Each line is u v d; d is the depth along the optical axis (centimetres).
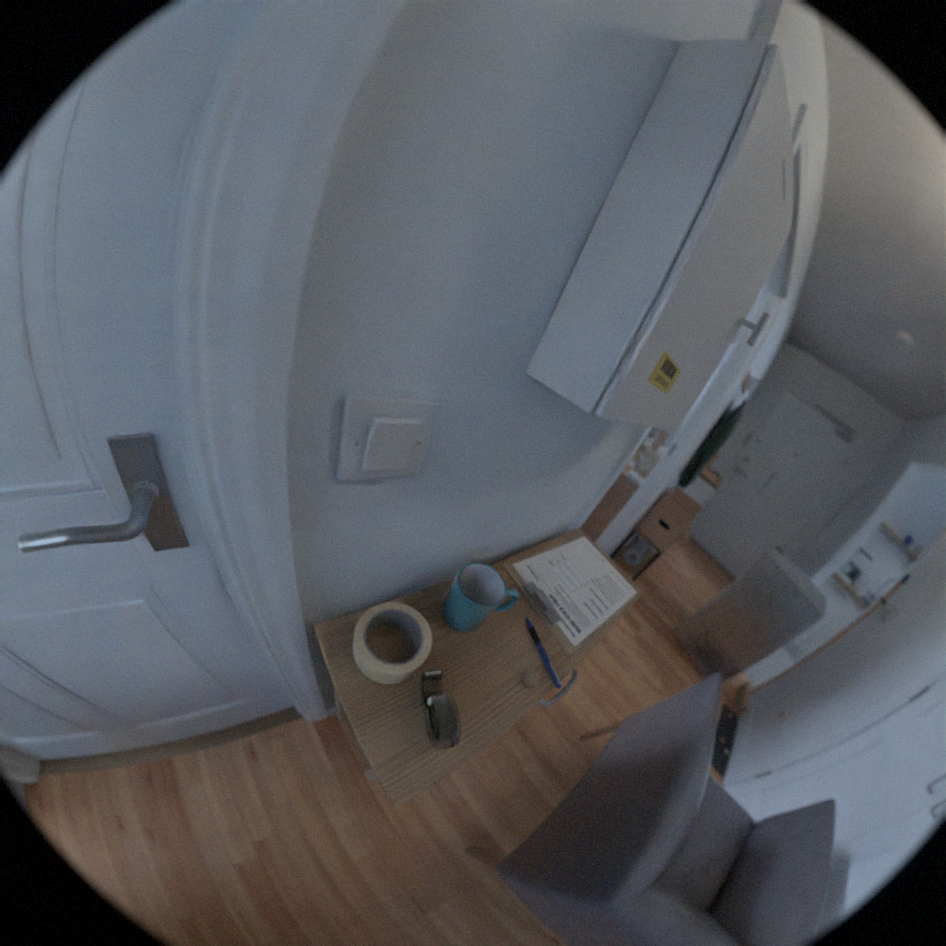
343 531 29.8
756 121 9.4
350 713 27.8
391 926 26.6
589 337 24.3
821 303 118.4
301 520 25.3
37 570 10.9
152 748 37.6
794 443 219.6
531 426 38.1
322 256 13.6
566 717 102.7
